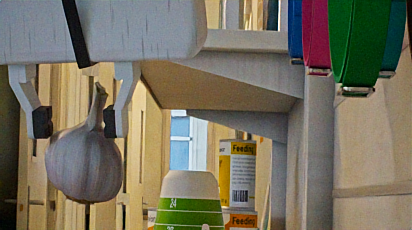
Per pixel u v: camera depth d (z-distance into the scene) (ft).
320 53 2.692
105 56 2.547
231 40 5.163
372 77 1.922
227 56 5.285
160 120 42.290
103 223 26.629
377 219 3.546
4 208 16.313
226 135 42.228
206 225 4.350
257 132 8.581
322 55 2.699
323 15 2.620
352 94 2.040
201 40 2.524
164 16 2.499
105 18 2.531
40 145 17.091
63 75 21.645
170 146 42.594
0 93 15.827
